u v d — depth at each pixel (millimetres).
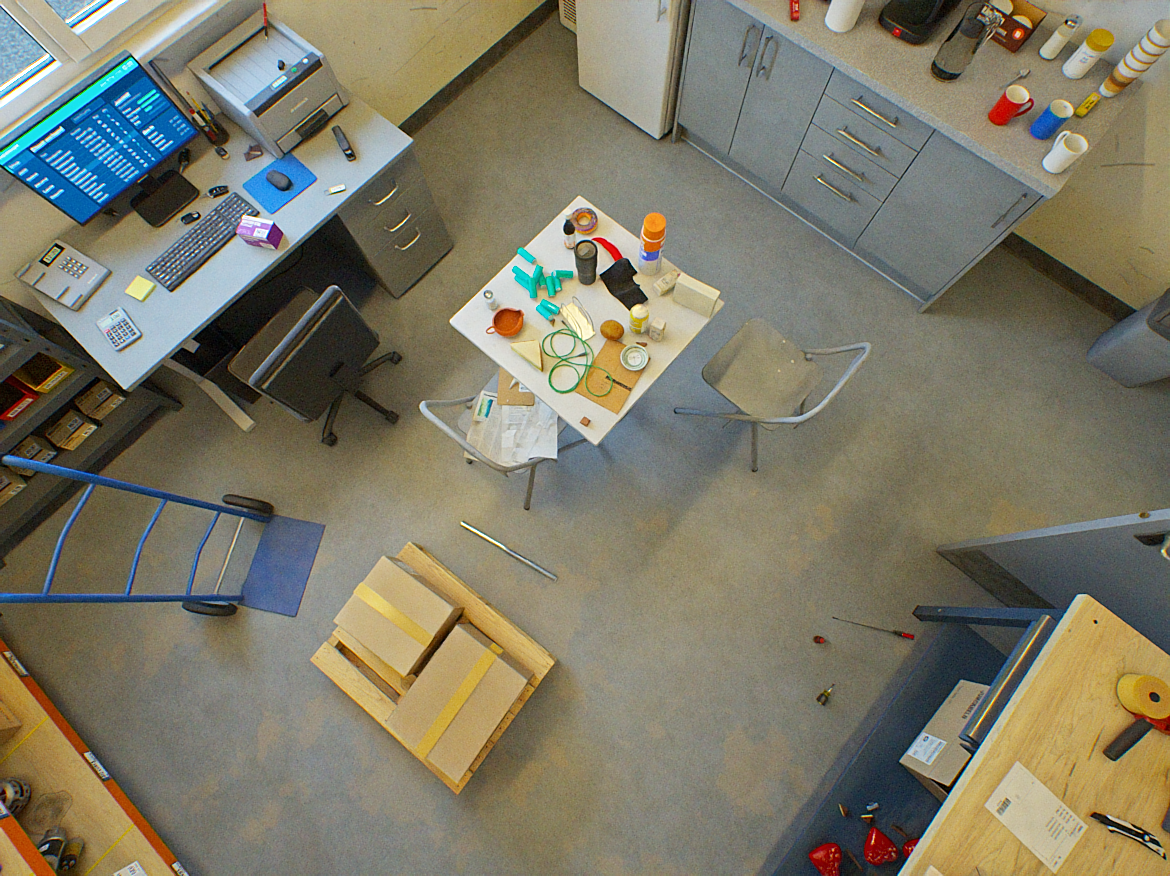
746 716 2322
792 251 2899
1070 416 2645
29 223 2047
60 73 1845
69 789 2168
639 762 2282
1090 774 1454
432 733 2023
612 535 2526
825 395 2689
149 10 1898
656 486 2583
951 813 1435
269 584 2482
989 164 2036
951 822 1430
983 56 2069
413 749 2193
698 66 2584
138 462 2647
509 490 2587
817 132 2419
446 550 2519
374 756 2301
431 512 2565
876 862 1964
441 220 2696
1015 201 2071
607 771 2275
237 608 2410
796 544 2505
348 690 2253
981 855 1410
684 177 3028
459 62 3057
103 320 2010
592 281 2013
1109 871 1397
